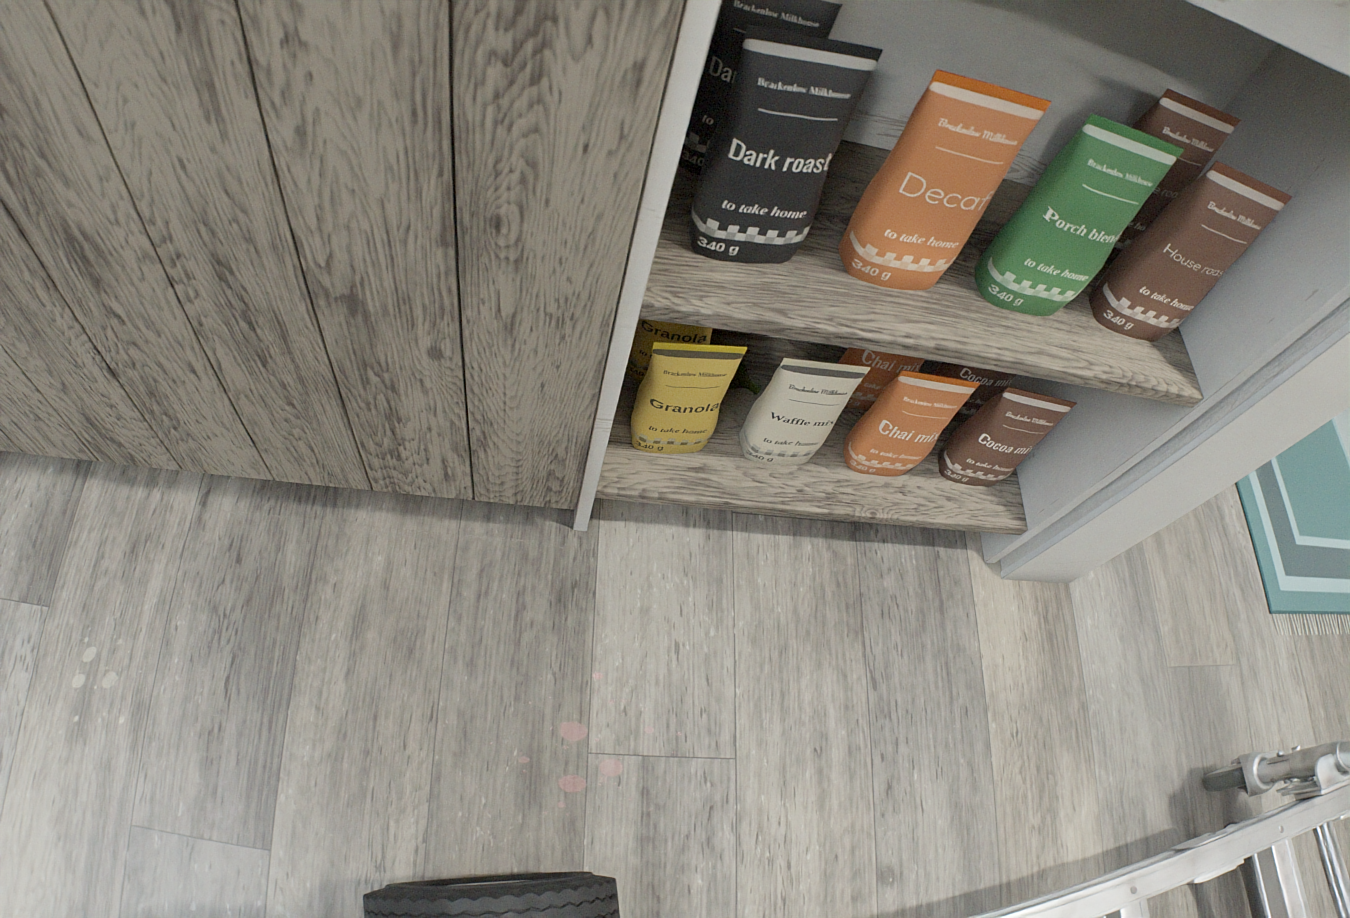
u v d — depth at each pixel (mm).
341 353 648
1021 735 1008
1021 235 629
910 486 1010
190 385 689
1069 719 1030
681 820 887
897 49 663
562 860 843
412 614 939
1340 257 537
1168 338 736
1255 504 1287
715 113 636
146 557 898
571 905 624
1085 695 1052
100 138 418
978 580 1105
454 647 931
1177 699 1076
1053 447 976
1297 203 582
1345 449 1432
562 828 859
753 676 983
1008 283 667
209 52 373
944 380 860
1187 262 622
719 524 1070
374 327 616
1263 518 1276
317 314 599
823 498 978
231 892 749
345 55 386
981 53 657
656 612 998
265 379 683
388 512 991
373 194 485
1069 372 681
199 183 464
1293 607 1198
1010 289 672
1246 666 1128
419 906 592
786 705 973
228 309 588
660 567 1027
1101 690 1060
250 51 377
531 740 899
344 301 585
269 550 937
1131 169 550
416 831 826
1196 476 804
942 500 1010
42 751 762
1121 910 653
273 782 816
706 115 640
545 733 906
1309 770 800
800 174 572
